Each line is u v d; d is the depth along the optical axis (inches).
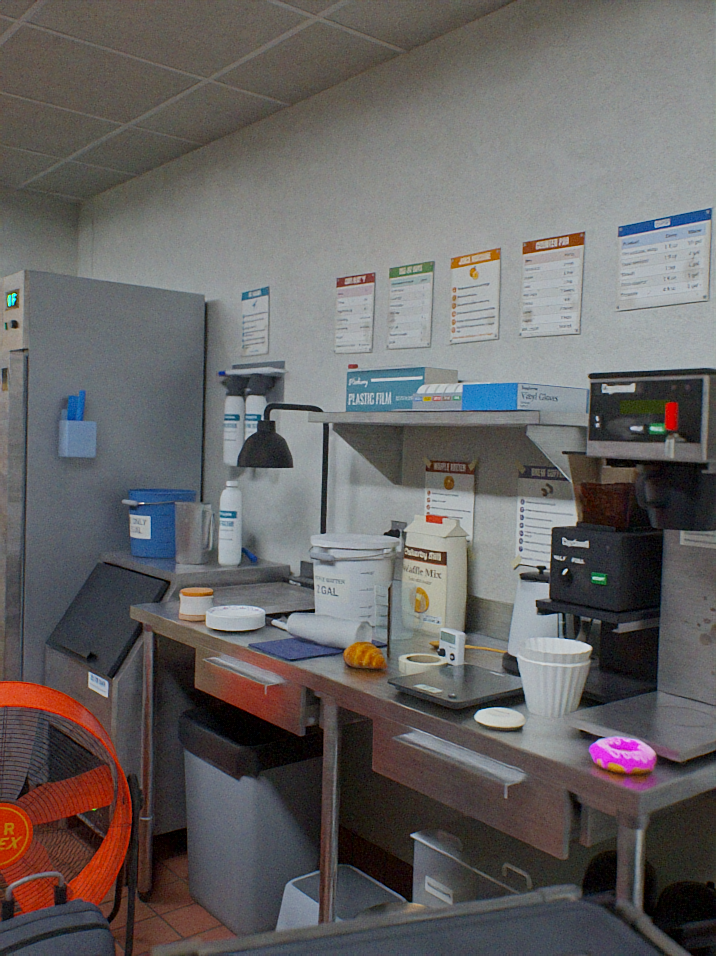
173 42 109.74
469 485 101.78
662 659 73.91
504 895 83.51
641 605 75.24
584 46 90.19
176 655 116.43
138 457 138.60
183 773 117.88
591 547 75.16
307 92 124.06
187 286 152.70
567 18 91.81
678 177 82.20
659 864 83.73
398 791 111.51
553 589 78.22
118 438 136.47
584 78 90.18
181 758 117.59
